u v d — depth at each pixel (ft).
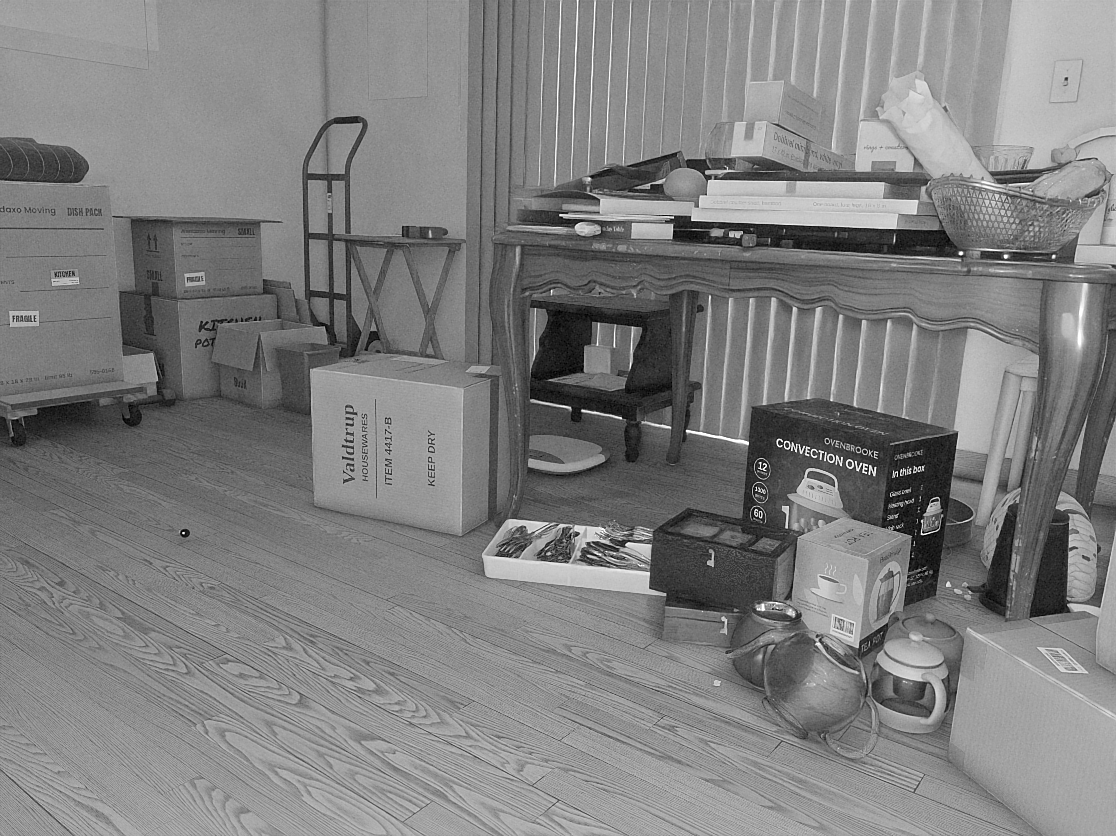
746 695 5.062
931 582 6.442
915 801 4.188
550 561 6.754
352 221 14.812
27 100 11.224
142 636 5.484
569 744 4.535
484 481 7.604
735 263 5.709
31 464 8.858
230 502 7.964
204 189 13.300
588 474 9.215
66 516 7.470
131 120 12.287
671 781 4.269
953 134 4.664
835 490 6.223
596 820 3.976
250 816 3.919
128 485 8.327
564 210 6.948
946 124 4.632
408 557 6.868
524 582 6.486
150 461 9.105
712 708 4.916
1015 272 4.785
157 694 4.852
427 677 5.129
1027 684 4.027
